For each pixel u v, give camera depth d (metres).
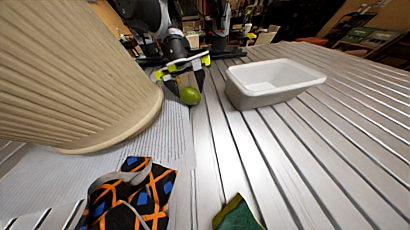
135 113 0.160
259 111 0.230
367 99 0.234
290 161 0.162
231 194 0.133
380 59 1.726
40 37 0.071
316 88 0.273
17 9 0.062
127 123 0.155
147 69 0.436
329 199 0.124
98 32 0.106
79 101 0.101
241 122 0.212
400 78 0.280
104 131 0.137
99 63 0.105
